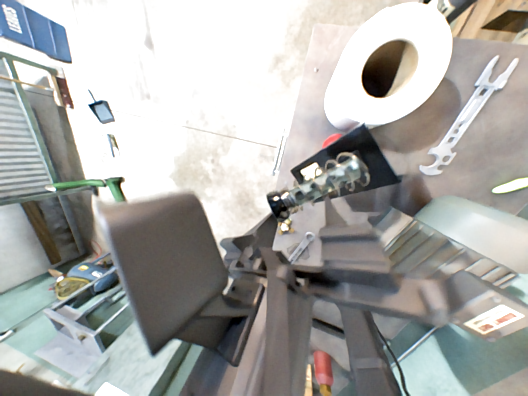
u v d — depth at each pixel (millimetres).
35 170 1529
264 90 1118
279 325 60
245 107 1189
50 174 1604
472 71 257
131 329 1518
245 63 1087
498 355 293
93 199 2040
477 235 216
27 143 1440
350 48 205
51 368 1427
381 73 263
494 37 384
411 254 277
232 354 55
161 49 1188
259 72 1086
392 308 56
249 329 61
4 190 1387
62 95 1491
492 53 245
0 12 1043
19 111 1355
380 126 313
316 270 75
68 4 1237
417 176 328
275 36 995
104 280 2021
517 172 288
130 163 1667
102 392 1148
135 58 1260
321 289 80
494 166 292
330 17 904
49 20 1225
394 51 213
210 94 1218
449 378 352
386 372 186
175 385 1487
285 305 66
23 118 1385
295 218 432
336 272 67
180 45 1146
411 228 300
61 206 2142
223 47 1085
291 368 58
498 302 188
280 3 935
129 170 1706
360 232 64
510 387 271
